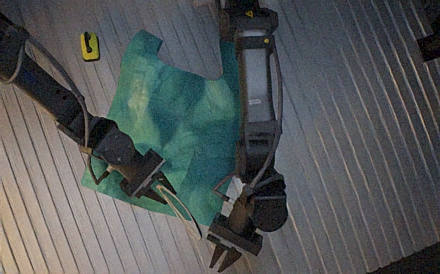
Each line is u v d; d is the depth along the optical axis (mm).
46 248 1153
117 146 890
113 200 1158
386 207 1168
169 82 1102
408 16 1172
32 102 1165
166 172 1122
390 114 1164
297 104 1164
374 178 1160
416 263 1070
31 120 1163
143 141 1155
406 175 1159
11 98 1164
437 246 1124
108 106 1164
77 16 1183
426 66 1169
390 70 1168
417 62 1168
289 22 1171
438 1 1368
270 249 1165
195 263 1152
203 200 1144
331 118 1163
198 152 1130
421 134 1162
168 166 1129
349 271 1151
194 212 1148
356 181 1158
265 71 842
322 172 1159
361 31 1171
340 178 1159
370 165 1172
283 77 1166
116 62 1167
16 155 1160
